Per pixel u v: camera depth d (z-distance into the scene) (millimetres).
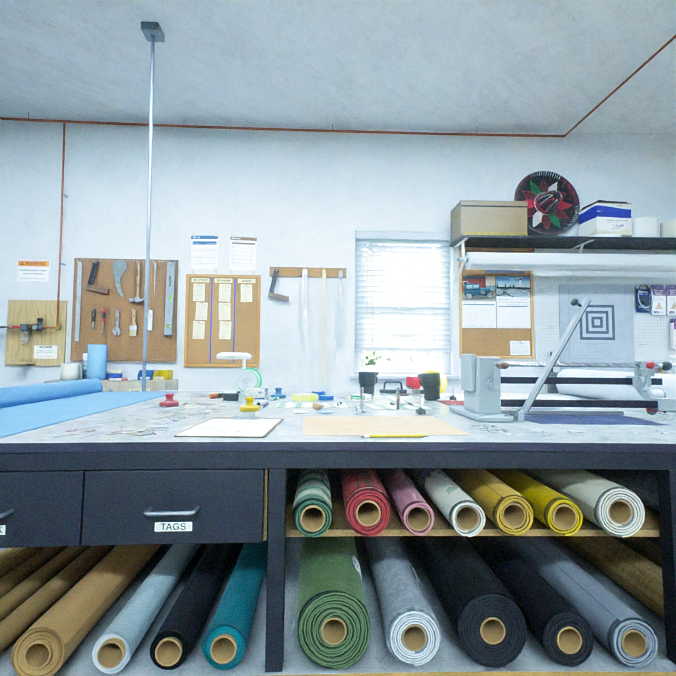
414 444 1026
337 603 1008
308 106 3279
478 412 1415
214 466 1011
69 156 3483
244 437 1058
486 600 1019
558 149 3644
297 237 3519
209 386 3428
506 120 3460
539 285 3550
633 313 3567
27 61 2841
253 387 2190
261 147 3548
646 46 2661
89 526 997
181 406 1697
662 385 1712
